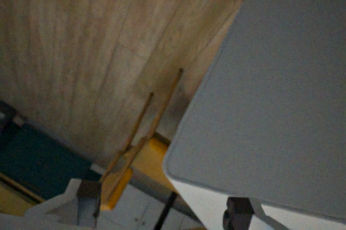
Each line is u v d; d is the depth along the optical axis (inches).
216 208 25.35
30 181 142.49
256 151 23.43
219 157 24.21
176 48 68.99
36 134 150.24
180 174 24.48
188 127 26.87
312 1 30.92
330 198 19.50
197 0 56.16
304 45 27.84
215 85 28.60
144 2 61.97
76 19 75.45
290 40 28.76
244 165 23.11
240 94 27.06
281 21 30.65
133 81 86.98
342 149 21.11
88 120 123.19
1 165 140.71
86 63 89.91
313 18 29.45
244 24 32.17
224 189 22.56
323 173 20.65
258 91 26.60
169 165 25.30
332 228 19.36
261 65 28.17
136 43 73.39
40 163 145.36
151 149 66.57
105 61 84.94
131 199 151.73
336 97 23.66
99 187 6.22
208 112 27.09
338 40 26.83
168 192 152.71
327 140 21.92
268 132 24.01
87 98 107.86
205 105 27.64
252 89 26.94
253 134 24.37
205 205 25.88
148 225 149.95
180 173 24.53
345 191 19.38
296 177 21.19
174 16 61.68
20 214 146.99
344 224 18.22
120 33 72.91
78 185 6.12
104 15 70.07
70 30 80.17
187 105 85.09
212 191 22.77
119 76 87.97
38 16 81.02
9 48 103.41
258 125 24.68
